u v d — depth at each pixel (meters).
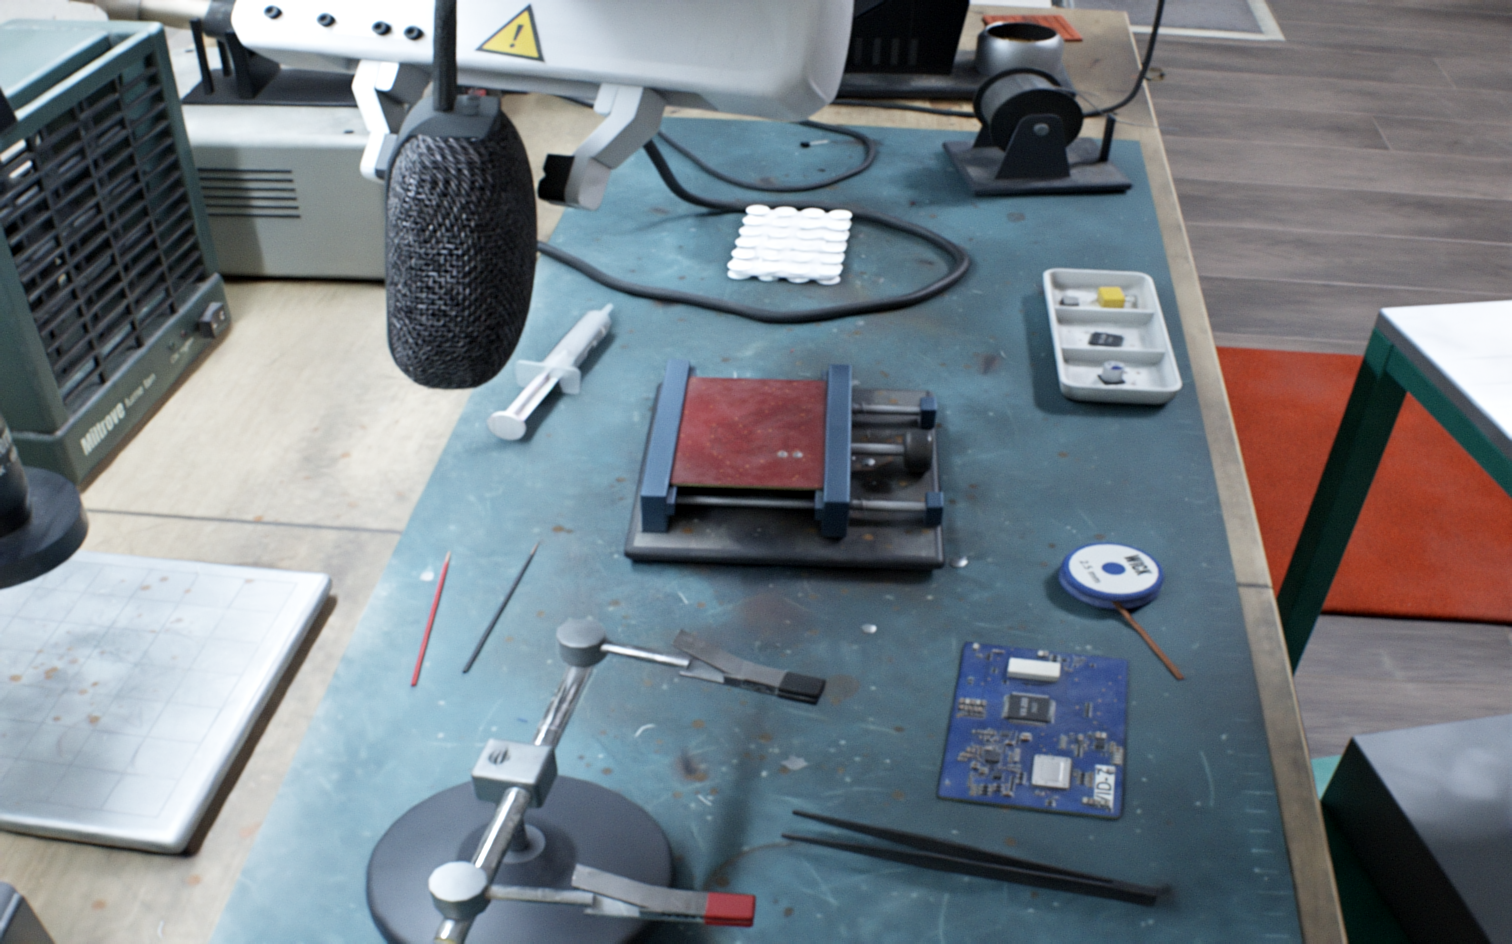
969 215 0.943
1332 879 0.524
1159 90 3.047
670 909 0.411
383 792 0.550
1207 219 2.564
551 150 1.018
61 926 0.496
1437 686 1.635
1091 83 1.136
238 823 0.537
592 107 1.058
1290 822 0.546
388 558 0.663
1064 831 0.540
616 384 0.778
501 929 0.480
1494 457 0.908
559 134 1.040
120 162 0.740
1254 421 2.049
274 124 0.812
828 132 1.045
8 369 0.642
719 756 0.568
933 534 0.666
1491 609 1.728
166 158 0.728
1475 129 2.935
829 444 0.682
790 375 0.787
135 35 0.681
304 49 0.529
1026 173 0.969
